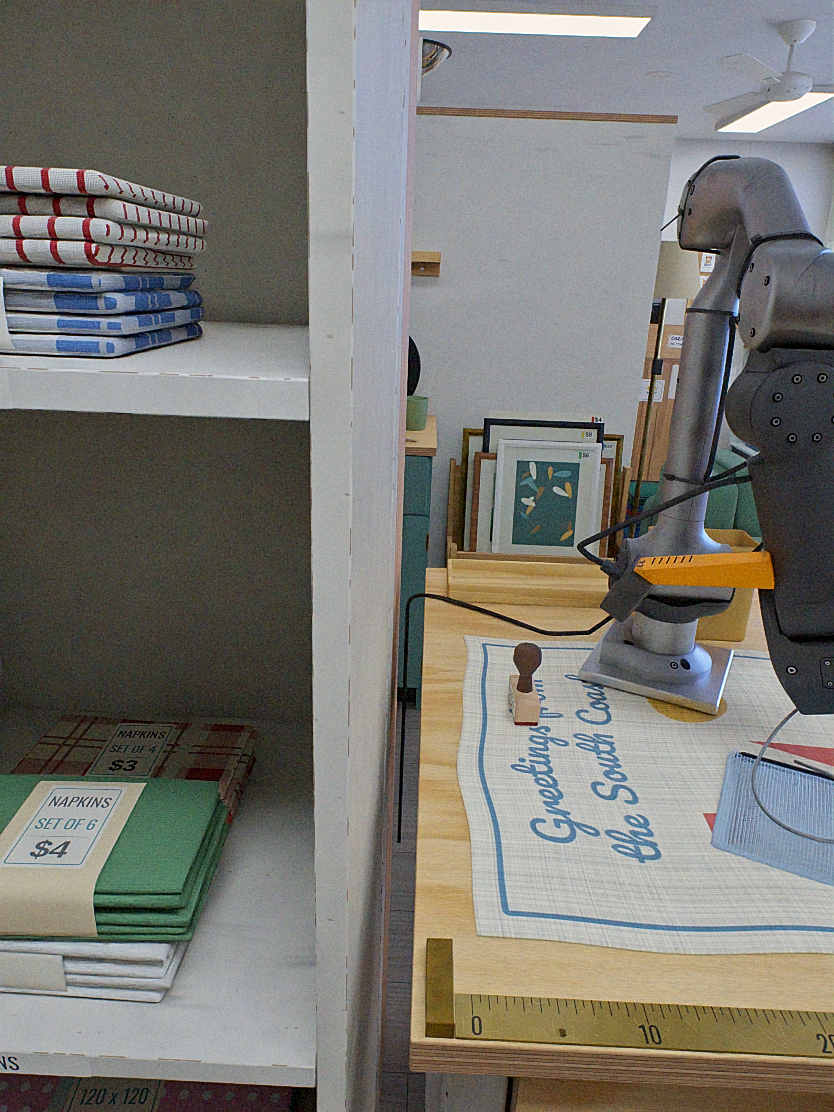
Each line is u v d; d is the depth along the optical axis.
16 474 0.709
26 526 0.726
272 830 0.632
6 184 0.317
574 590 0.987
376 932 0.789
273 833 0.628
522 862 0.550
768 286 0.501
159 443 0.695
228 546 0.727
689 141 5.806
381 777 0.746
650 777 0.651
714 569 0.573
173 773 0.627
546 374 2.586
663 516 0.774
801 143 5.790
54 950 0.464
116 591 0.746
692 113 4.985
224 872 0.585
